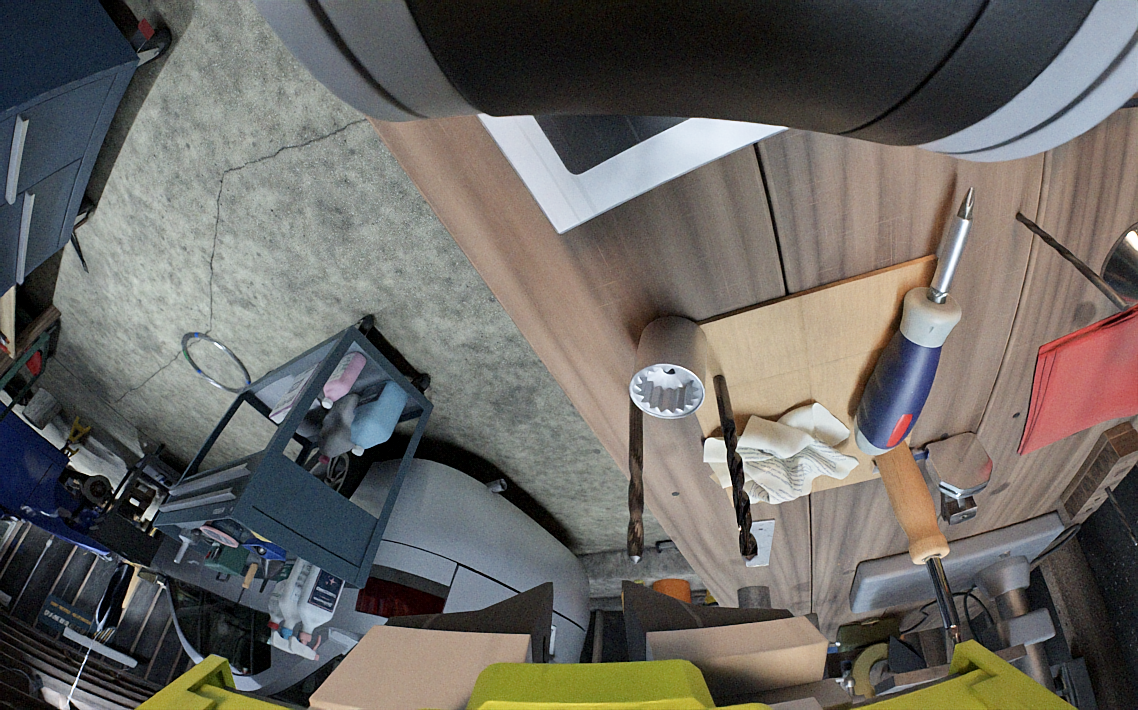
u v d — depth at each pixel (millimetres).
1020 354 220
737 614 90
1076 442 277
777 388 270
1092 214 140
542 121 147
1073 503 322
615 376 285
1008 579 406
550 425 1810
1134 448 228
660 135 158
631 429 271
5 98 353
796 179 175
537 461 2036
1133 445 230
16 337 1346
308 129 958
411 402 1574
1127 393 209
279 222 1181
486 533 1614
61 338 1795
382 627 84
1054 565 512
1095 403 230
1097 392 222
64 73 464
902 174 161
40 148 547
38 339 1607
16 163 480
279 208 1144
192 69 800
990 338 217
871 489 361
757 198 185
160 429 2439
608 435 335
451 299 1363
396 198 1108
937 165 153
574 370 285
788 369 256
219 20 712
